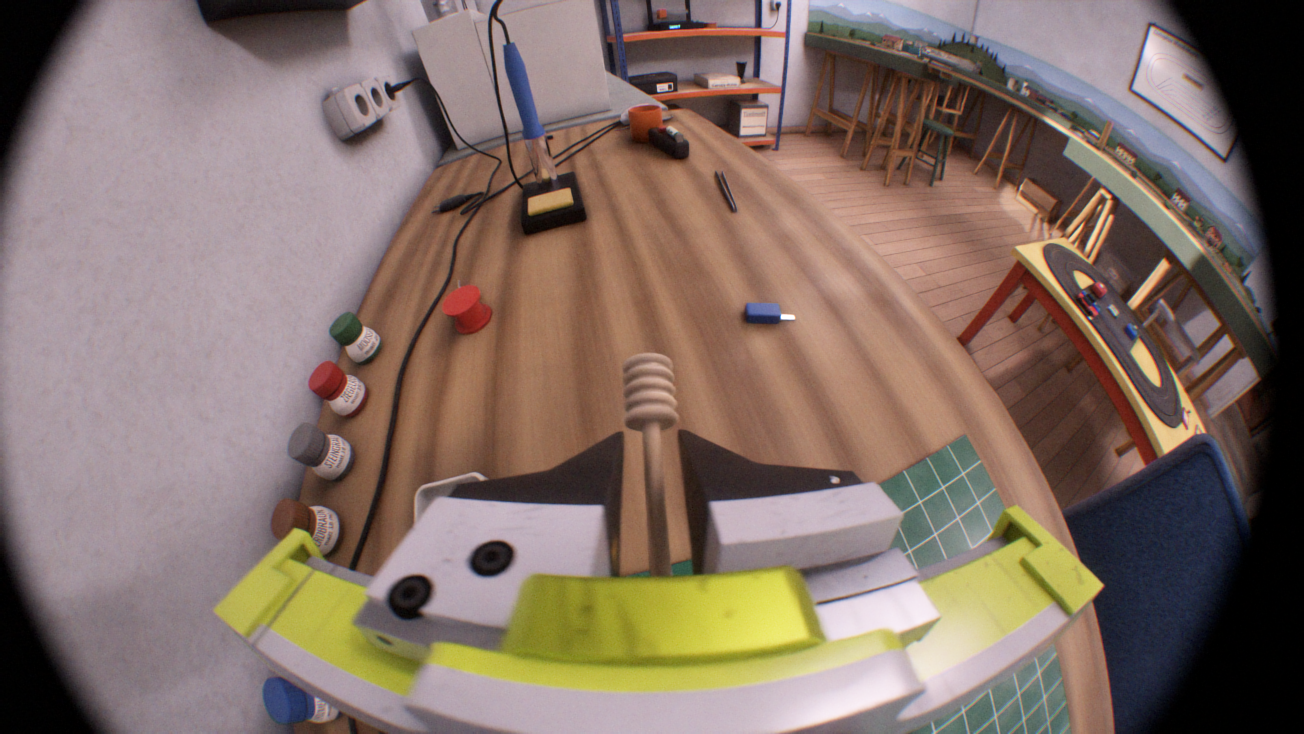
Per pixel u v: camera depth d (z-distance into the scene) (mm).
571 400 258
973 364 220
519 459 233
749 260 330
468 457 238
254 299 226
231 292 197
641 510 202
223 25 108
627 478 216
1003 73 1416
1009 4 904
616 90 943
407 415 268
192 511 119
